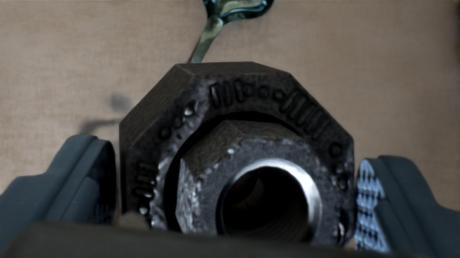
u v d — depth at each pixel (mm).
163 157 117
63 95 432
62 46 435
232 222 125
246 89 119
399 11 413
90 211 104
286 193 121
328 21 417
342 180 122
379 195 107
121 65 429
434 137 404
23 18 440
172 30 428
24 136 432
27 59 437
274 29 421
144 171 117
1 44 440
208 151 111
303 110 122
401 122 407
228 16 416
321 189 108
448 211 96
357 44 414
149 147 117
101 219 123
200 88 118
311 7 419
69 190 105
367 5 416
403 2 413
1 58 439
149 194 116
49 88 433
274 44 420
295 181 115
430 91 407
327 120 122
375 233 110
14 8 441
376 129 408
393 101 409
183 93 118
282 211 121
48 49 436
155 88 140
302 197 113
